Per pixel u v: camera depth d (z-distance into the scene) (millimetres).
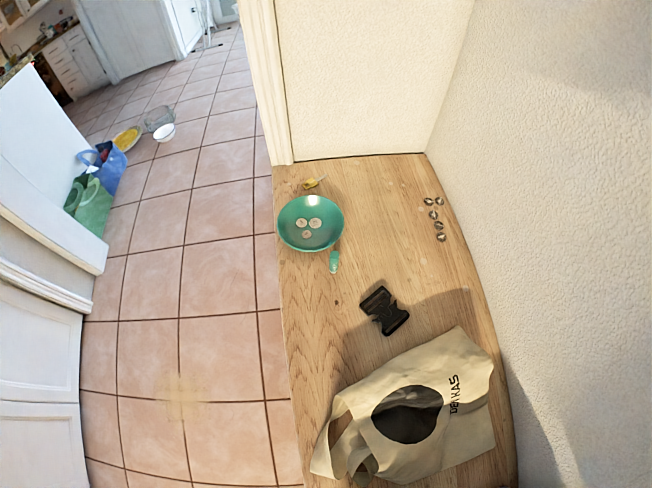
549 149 245
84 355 797
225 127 1371
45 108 679
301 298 454
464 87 388
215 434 704
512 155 321
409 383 335
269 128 495
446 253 486
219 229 1057
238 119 1401
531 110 255
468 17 291
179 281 955
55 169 817
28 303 561
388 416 340
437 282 460
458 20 300
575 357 222
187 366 809
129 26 1486
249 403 759
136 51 1759
